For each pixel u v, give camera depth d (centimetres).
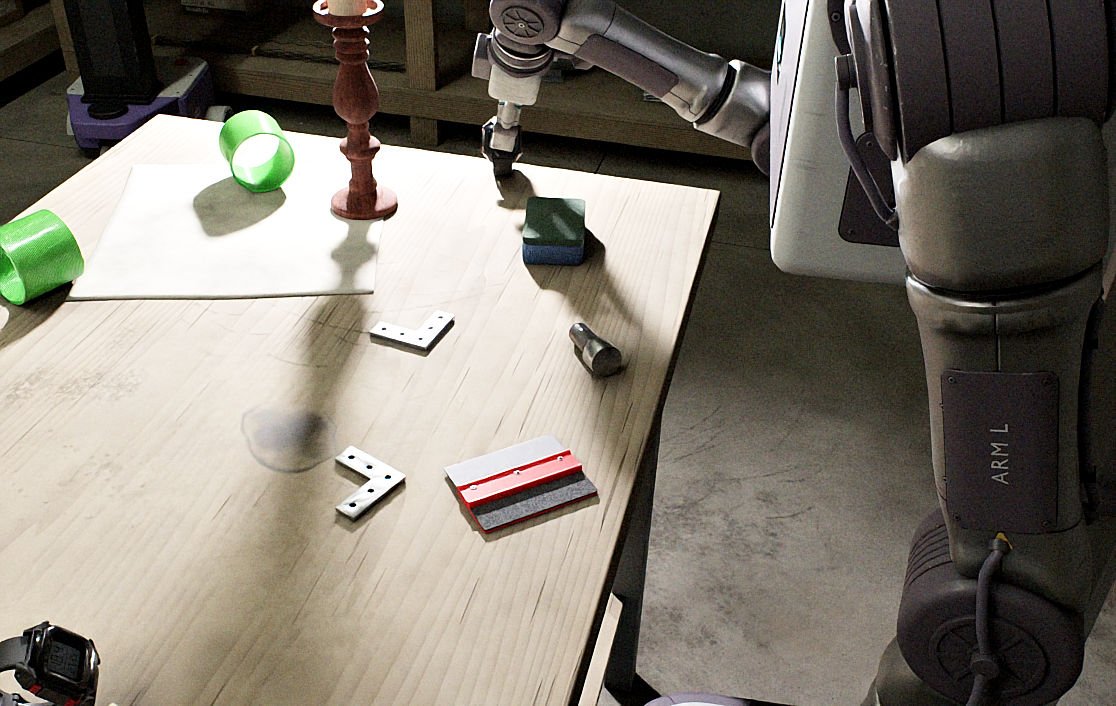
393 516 84.7
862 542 203.0
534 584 79.3
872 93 47.0
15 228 104.8
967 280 48.5
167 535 82.5
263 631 75.3
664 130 315.2
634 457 90.9
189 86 309.0
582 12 104.3
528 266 115.5
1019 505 56.3
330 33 366.6
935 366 54.8
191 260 114.9
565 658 74.0
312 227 121.1
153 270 113.0
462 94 326.5
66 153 328.6
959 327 51.4
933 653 61.8
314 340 103.7
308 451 90.7
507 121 119.6
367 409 95.4
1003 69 44.0
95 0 282.4
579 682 73.6
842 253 64.2
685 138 314.9
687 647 182.3
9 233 104.1
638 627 168.3
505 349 103.1
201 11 377.1
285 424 93.3
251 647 74.2
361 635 75.2
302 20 376.4
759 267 282.9
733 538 203.1
